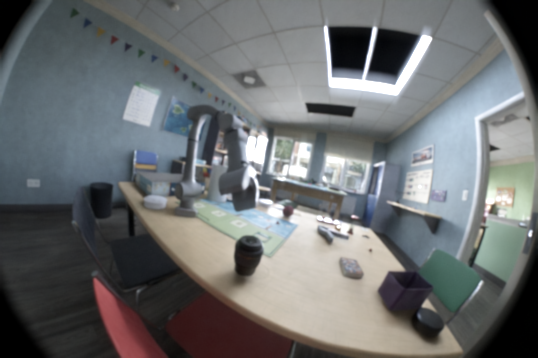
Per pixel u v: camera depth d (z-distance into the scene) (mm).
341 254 438
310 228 688
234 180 318
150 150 1803
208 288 227
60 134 633
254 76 2536
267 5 853
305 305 209
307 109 3206
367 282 271
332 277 305
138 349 63
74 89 638
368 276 298
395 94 1534
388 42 900
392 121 2307
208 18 1043
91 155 1031
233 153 407
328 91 2219
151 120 1688
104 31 608
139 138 1601
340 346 109
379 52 1108
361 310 179
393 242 1952
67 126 690
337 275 313
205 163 2726
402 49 874
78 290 280
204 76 2296
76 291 264
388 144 3235
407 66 1049
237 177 323
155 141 1847
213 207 714
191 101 2240
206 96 2502
